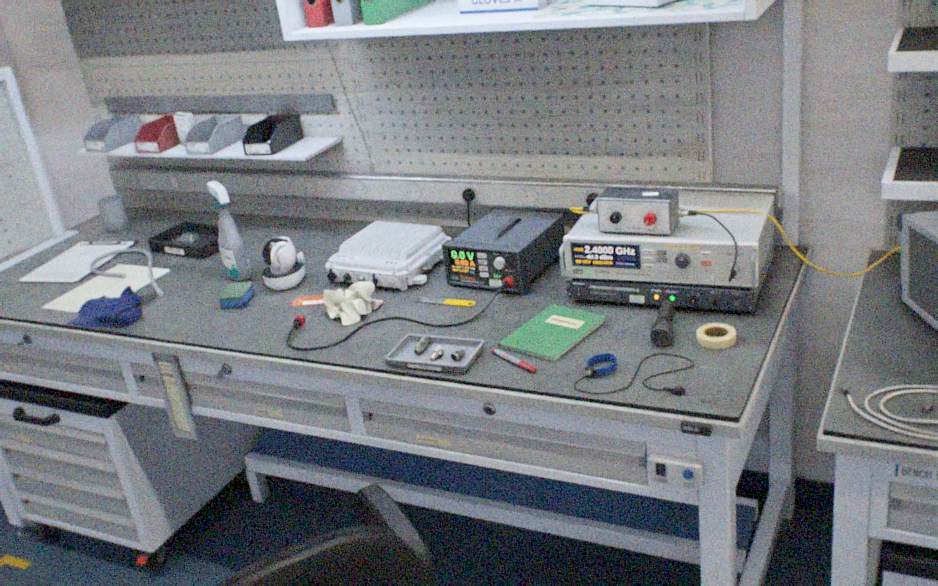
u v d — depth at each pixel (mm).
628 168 2532
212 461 3040
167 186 3252
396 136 2816
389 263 2479
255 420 2386
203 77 3041
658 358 2001
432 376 2053
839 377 1847
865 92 2251
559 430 1978
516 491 2749
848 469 1717
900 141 2206
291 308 2468
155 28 3042
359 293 2372
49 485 2948
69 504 2932
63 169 3612
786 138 2319
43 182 3142
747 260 2058
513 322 2235
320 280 2610
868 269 2194
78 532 2973
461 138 2718
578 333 2120
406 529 1891
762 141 2406
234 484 3225
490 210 2778
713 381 1893
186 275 2772
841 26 2213
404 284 2473
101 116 3317
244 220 3148
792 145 2320
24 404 2799
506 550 2804
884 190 2034
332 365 2172
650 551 2527
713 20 1962
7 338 2714
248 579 1435
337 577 1494
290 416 2325
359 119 2845
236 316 2468
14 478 3014
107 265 2932
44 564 3025
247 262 2667
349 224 2983
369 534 1524
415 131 2776
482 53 2577
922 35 2009
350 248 2575
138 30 3077
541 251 2429
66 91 3427
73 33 3208
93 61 3222
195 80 3061
